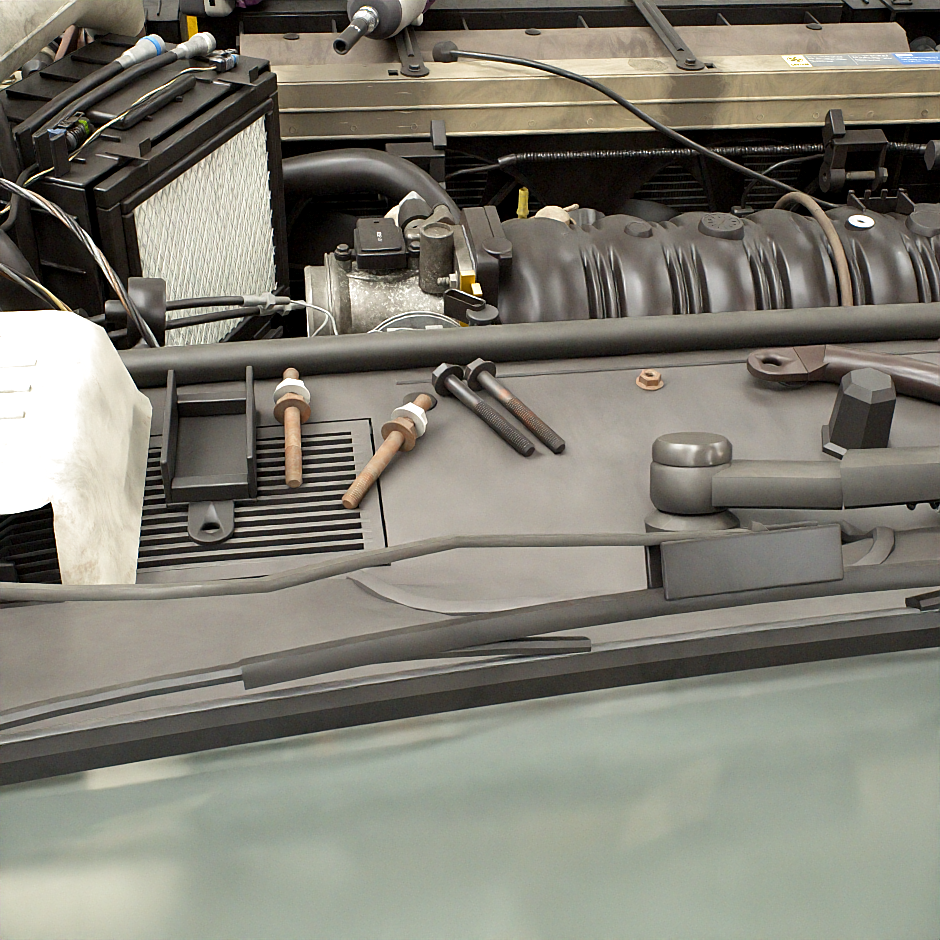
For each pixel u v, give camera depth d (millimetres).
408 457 633
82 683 434
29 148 995
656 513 592
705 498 574
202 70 1141
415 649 374
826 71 1412
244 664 365
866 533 575
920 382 675
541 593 558
